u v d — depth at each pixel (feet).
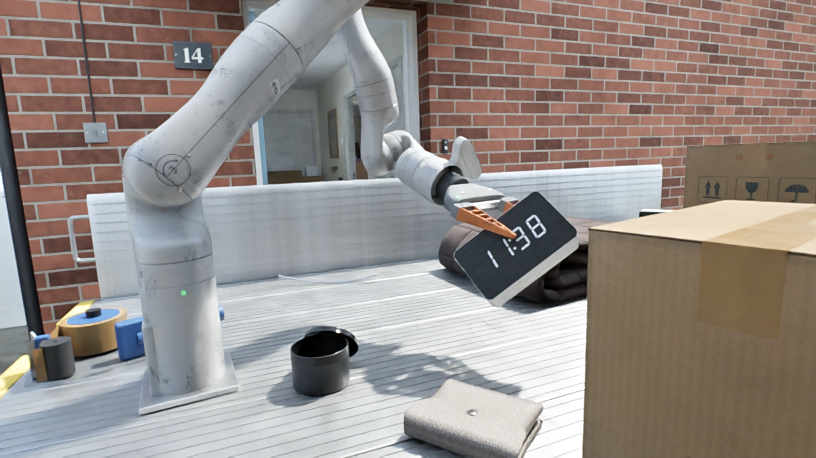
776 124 11.854
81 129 6.143
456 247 3.587
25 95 5.861
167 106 6.498
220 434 1.599
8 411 1.788
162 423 1.679
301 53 1.963
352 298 3.139
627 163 10.013
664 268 1.097
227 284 3.626
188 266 1.791
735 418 1.002
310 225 3.857
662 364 1.127
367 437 1.553
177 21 6.406
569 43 9.005
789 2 11.425
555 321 2.567
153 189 1.652
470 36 8.165
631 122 9.901
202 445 1.538
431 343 2.326
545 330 2.442
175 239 1.770
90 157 6.224
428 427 1.466
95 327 2.244
